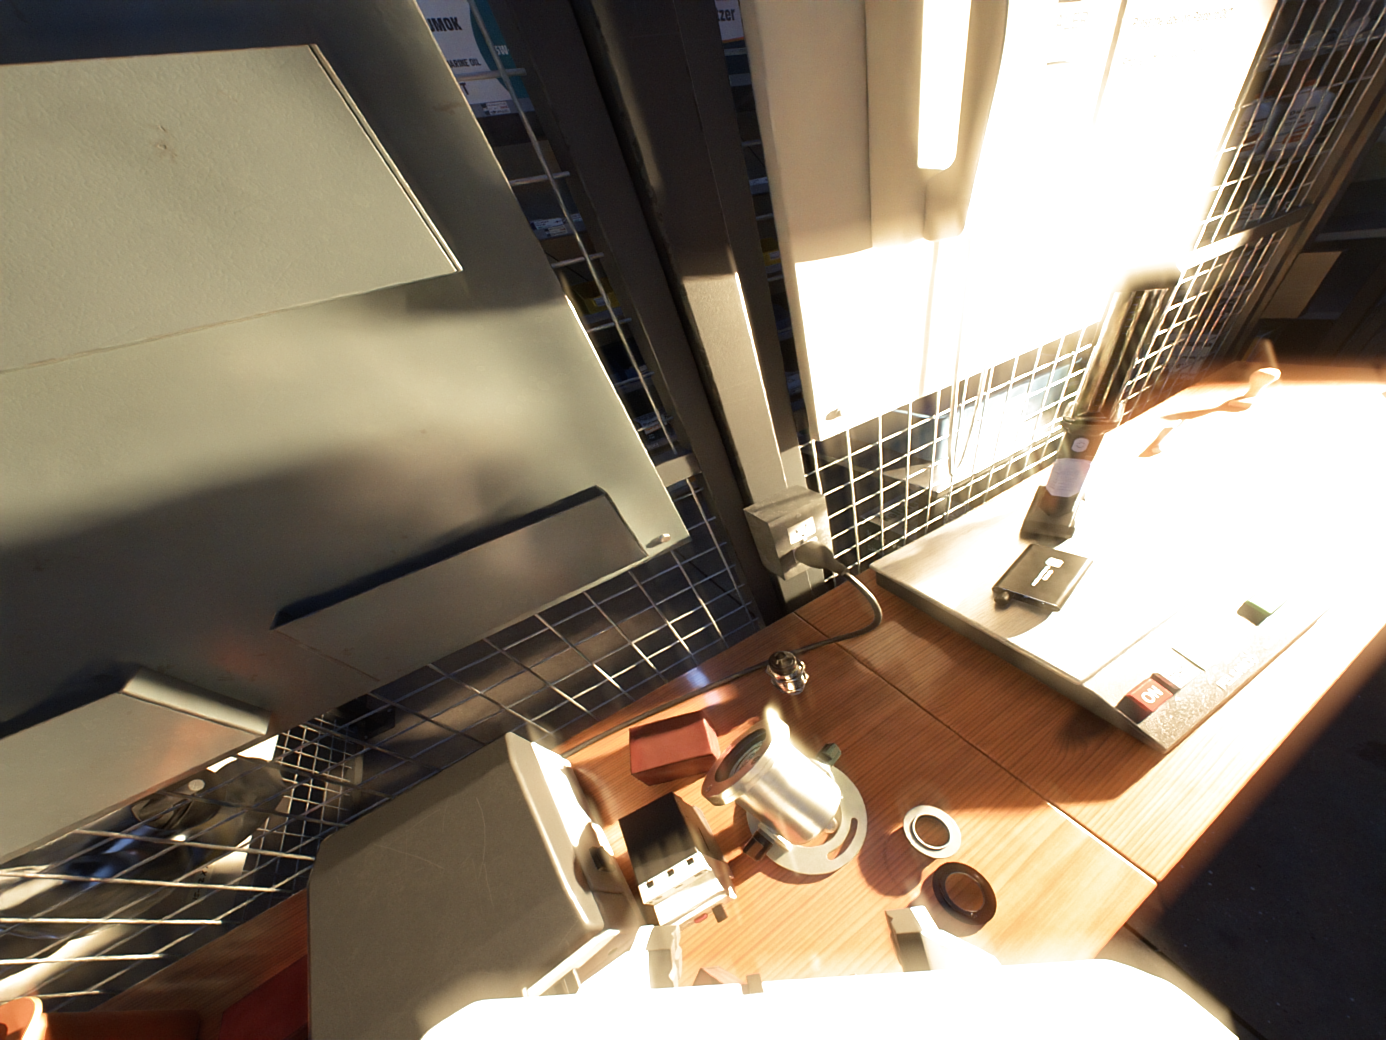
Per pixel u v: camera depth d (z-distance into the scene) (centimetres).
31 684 25.3
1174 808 33.4
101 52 16.3
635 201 27.6
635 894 35.6
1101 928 29.1
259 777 82.8
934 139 29.3
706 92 26.4
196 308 19.2
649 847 31.5
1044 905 30.5
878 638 51.7
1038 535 53.3
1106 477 68.2
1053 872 31.8
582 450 34.2
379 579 31.9
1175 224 56.4
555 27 21.9
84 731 25.8
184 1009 34.3
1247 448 67.3
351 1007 25.0
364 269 21.1
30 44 15.6
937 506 85.1
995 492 152.1
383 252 21.1
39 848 62.4
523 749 38.1
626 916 31.5
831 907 32.6
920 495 85.5
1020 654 42.5
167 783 32.3
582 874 30.6
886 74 27.4
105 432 21.4
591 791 43.3
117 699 25.8
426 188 22.3
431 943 26.7
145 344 20.6
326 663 33.4
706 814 39.5
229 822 76.9
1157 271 33.2
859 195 33.0
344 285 21.0
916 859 34.0
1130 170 46.5
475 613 34.6
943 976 12.5
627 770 44.4
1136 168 46.8
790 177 29.8
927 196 31.1
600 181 26.2
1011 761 38.3
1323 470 60.1
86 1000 59.4
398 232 21.0
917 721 42.7
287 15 17.7
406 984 25.4
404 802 34.4
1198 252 66.6
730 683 50.5
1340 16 167.4
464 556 31.6
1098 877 31.1
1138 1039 10.1
